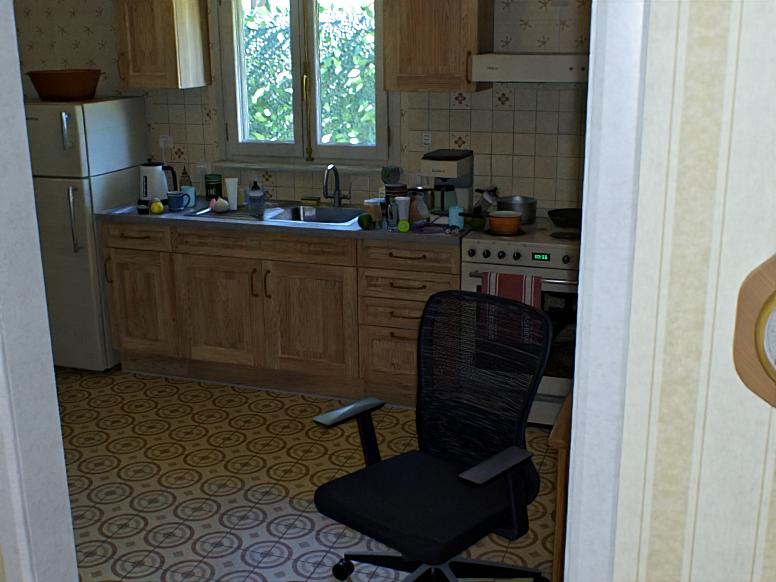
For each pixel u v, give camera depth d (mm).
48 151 4621
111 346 4935
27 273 1427
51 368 1499
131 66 4704
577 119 4336
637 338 1065
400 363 4339
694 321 1038
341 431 4219
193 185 5132
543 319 2704
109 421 4351
